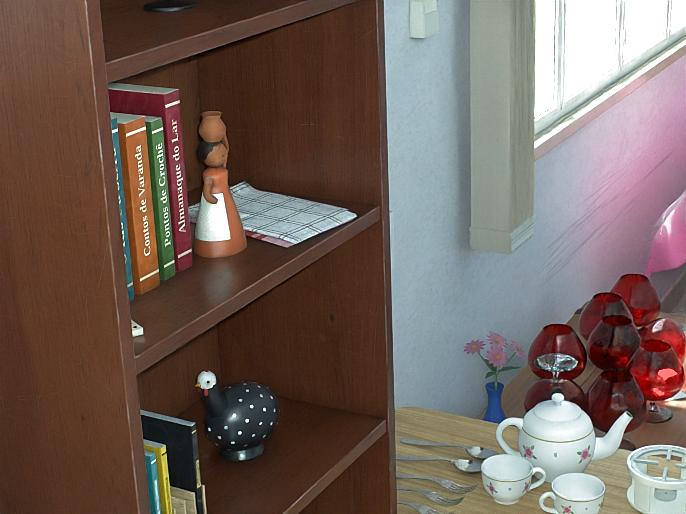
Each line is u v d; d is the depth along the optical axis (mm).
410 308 2611
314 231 1633
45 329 1317
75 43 1179
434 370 2761
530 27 2649
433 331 2728
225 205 1569
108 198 1224
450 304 2789
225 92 1805
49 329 1315
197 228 1579
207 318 1408
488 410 2590
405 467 2317
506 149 2636
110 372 1291
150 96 1464
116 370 1286
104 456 1335
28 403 1366
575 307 3571
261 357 1925
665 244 3429
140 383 1797
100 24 1179
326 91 1724
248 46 1762
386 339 1805
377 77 1680
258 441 1740
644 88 3884
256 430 1725
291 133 1772
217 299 1442
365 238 1768
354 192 1753
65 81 1199
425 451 2370
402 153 2482
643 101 3893
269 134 1791
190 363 1900
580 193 3475
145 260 1460
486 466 2212
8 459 1412
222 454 1754
